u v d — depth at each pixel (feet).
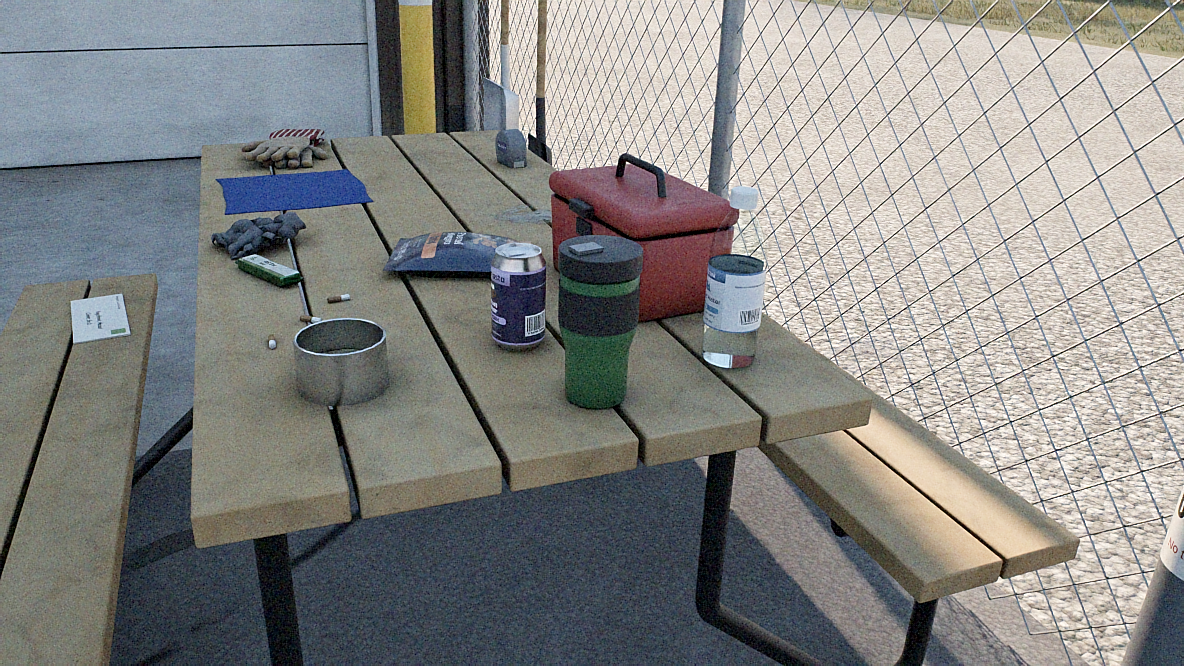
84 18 15.188
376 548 6.396
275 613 3.552
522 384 3.390
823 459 4.818
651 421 3.160
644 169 4.081
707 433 3.149
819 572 6.282
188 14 15.729
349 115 17.358
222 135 16.684
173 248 12.095
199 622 5.657
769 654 4.717
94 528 4.091
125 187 14.789
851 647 5.618
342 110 17.277
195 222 13.159
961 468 4.767
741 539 6.607
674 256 3.873
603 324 3.057
